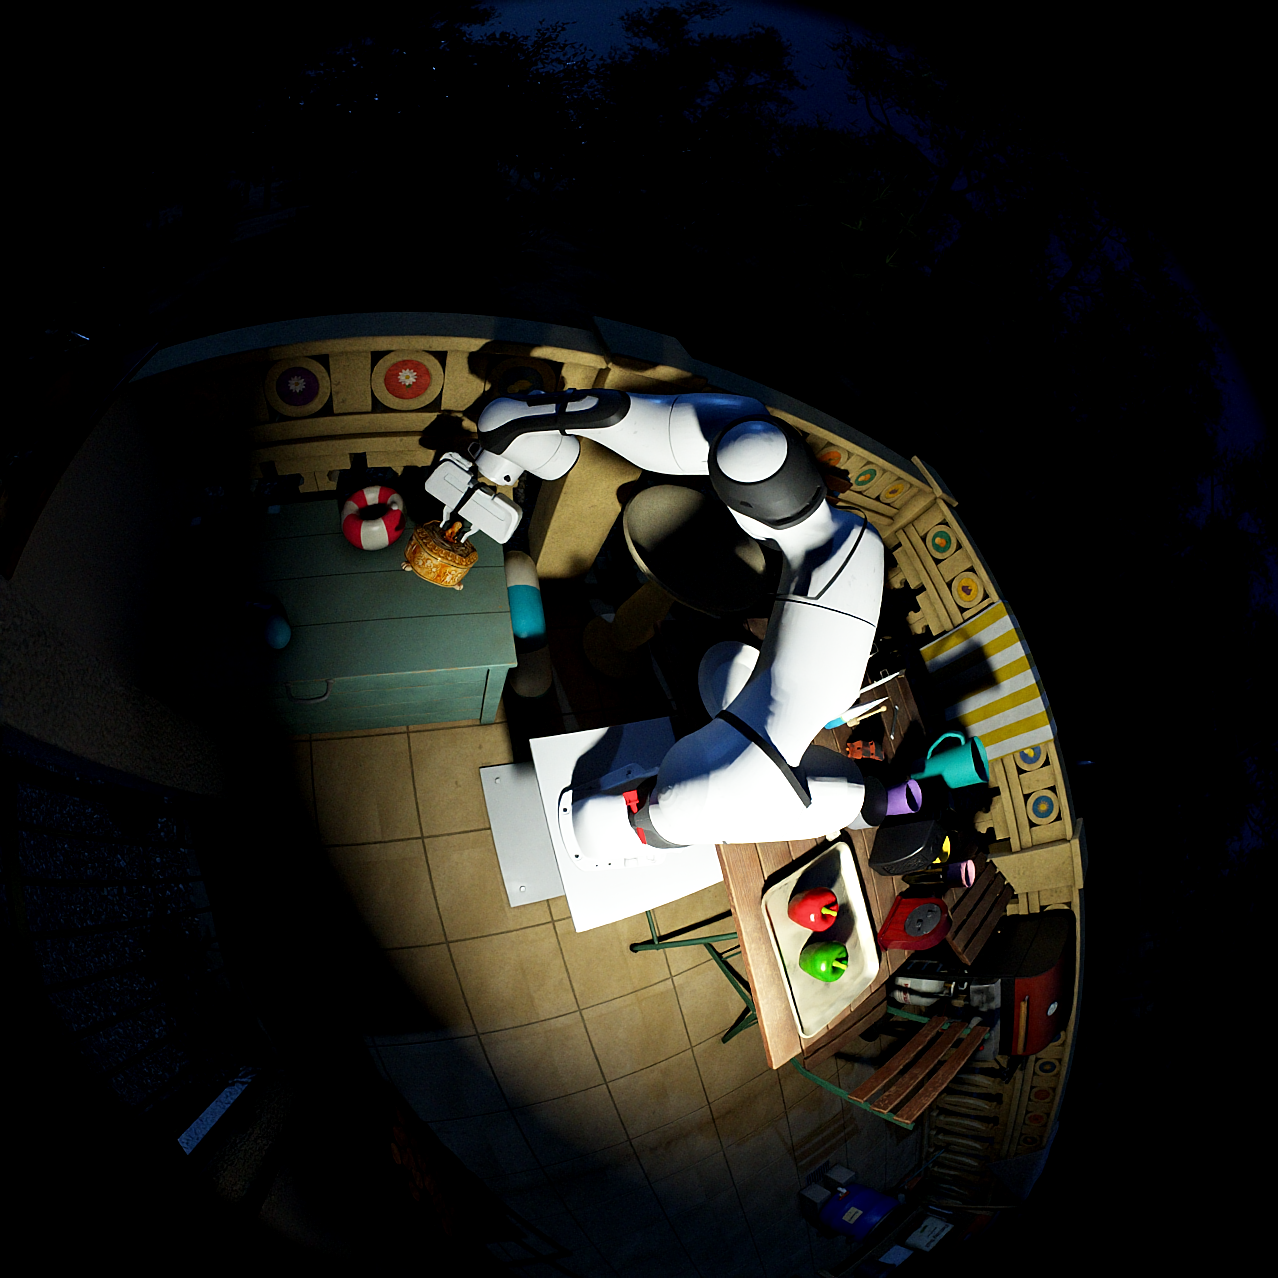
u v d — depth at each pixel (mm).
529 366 728
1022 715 1141
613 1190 589
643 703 1525
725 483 345
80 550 259
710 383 836
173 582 555
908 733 941
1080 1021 980
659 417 433
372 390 656
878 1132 888
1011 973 684
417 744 1159
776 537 385
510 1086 760
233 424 537
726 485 345
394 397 686
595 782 669
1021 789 1143
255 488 735
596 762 694
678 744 380
